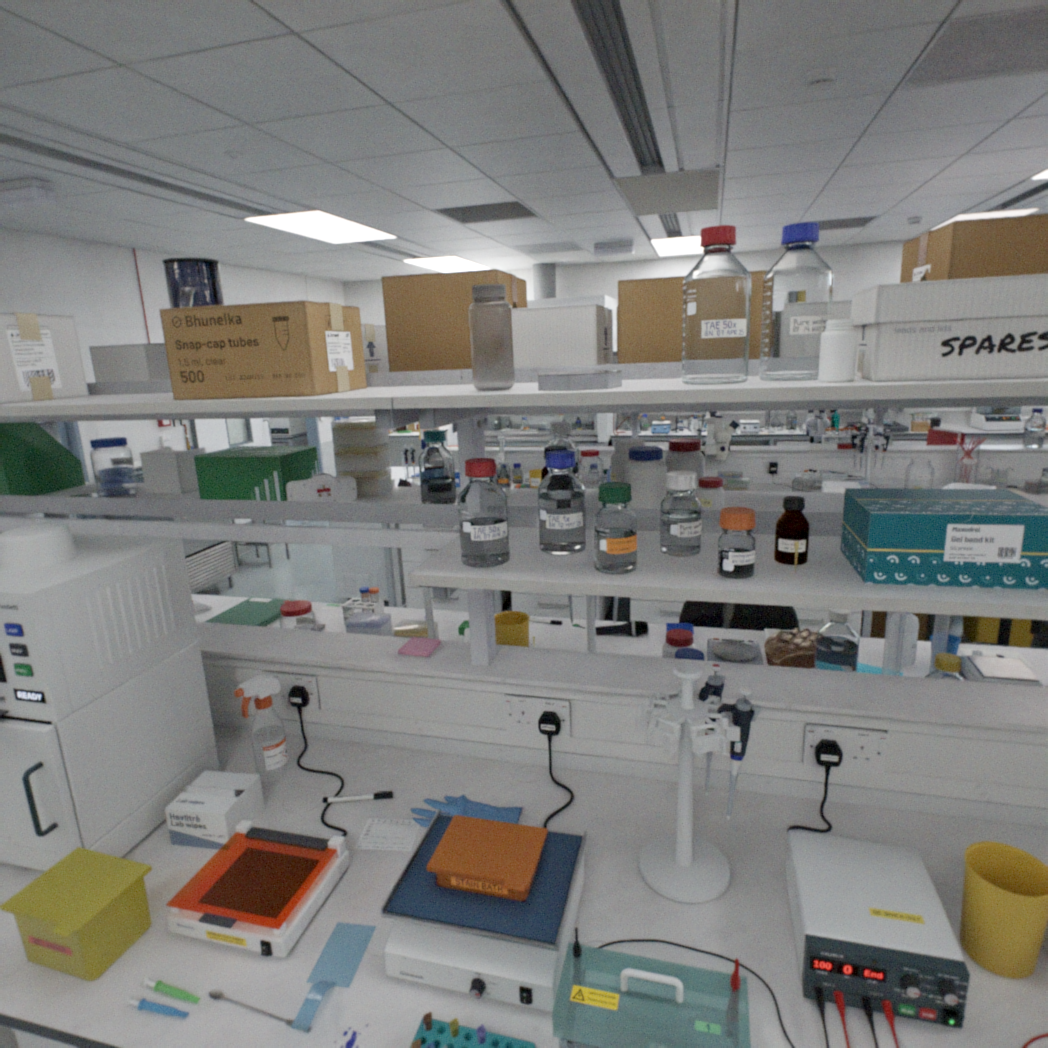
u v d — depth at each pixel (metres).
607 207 4.494
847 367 0.957
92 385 1.611
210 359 1.193
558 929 0.968
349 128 2.727
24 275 4.449
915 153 3.467
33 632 1.108
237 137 2.778
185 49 1.984
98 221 4.264
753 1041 0.905
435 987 1.002
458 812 1.368
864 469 4.248
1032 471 4.012
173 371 1.212
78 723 1.184
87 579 1.194
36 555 1.230
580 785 1.449
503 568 1.150
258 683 1.467
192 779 1.453
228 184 3.507
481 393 1.056
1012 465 4.031
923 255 1.304
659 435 6.985
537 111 2.623
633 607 4.107
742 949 1.043
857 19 1.972
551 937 0.954
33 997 1.013
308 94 2.358
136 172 3.219
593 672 1.467
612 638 2.172
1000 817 1.287
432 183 3.663
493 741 1.543
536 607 4.276
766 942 1.053
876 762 1.314
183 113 2.488
